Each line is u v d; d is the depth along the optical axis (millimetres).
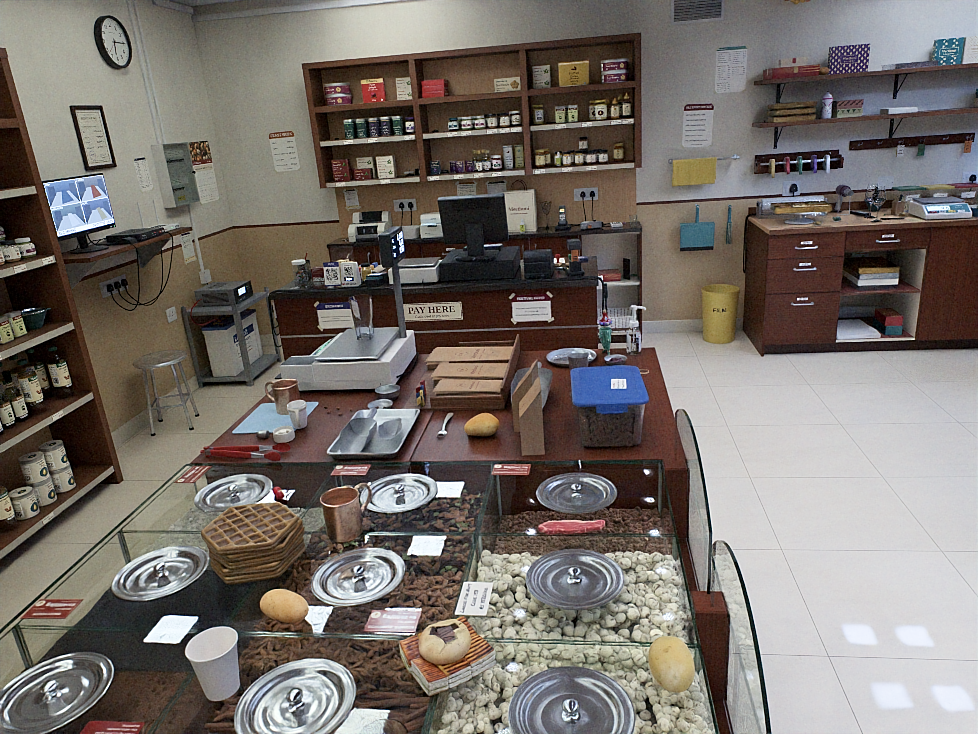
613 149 5319
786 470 3519
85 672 1244
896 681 2230
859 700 2172
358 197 5681
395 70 5322
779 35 4943
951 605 2533
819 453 3658
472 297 3870
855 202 5226
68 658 1267
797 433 3889
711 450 3776
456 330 3944
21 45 3745
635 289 5657
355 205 5703
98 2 4348
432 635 1173
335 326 4026
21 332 3390
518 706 1090
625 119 4997
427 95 5183
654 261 5573
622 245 5553
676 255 5536
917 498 3198
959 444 3639
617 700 1088
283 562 1462
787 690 2228
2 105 3273
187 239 5236
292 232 5860
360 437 2058
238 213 5863
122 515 3582
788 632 2466
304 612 1295
